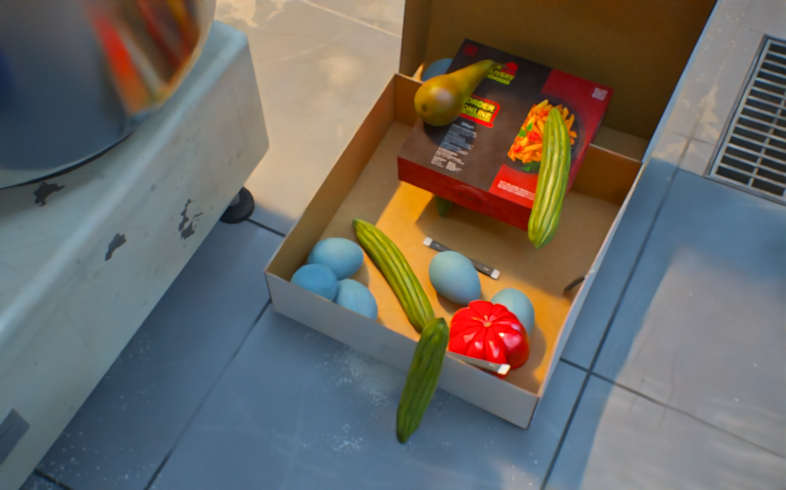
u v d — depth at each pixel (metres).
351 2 1.458
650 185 1.253
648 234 1.211
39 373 0.885
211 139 1.012
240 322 1.152
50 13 0.670
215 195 1.078
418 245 1.207
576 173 1.164
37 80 0.705
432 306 1.157
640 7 1.131
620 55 1.190
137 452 1.066
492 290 1.168
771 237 1.204
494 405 1.056
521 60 1.200
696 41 1.128
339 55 1.397
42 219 0.867
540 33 1.224
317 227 1.189
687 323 1.139
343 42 1.411
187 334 1.145
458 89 1.123
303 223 1.128
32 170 0.781
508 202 1.106
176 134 0.937
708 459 1.048
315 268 1.095
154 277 1.019
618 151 1.264
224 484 1.043
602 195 1.231
